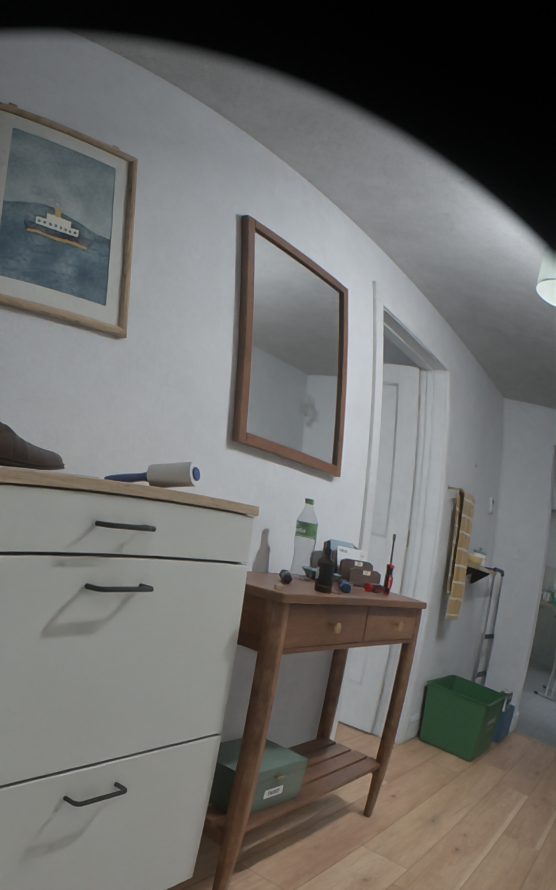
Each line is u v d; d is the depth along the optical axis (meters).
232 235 1.295
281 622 1.385
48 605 1.049
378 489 2.798
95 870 1.368
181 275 1.264
